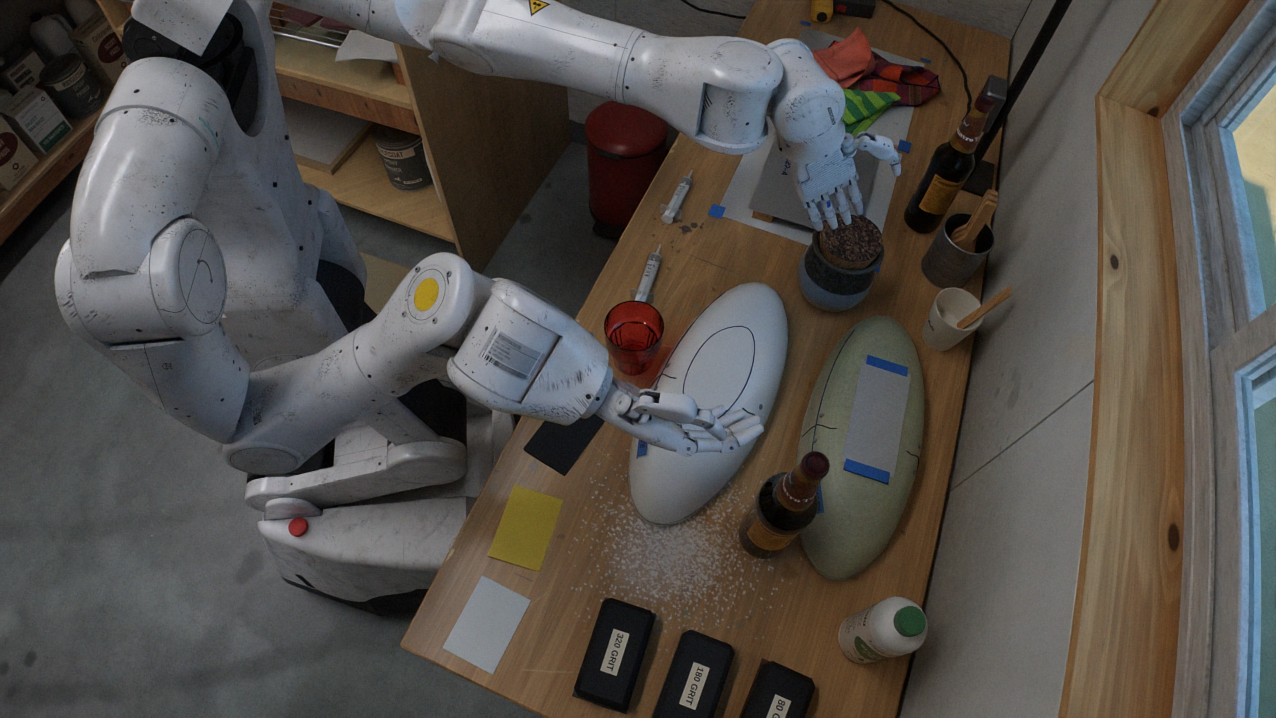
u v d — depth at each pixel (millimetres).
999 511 733
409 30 700
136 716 1423
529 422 936
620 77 661
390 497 1439
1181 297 655
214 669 1497
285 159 704
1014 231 1038
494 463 1466
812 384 981
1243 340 541
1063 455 630
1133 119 813
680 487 842
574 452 914
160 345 484
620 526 867
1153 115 819
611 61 655
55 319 1978
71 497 1686
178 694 1460
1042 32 934
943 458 928
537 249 2167
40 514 1654
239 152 573
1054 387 705
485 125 1787
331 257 917
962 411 997
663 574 838
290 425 644
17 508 1656
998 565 683
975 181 1198
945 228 1057
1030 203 1000
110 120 455
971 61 1399
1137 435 579
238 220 680
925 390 982
